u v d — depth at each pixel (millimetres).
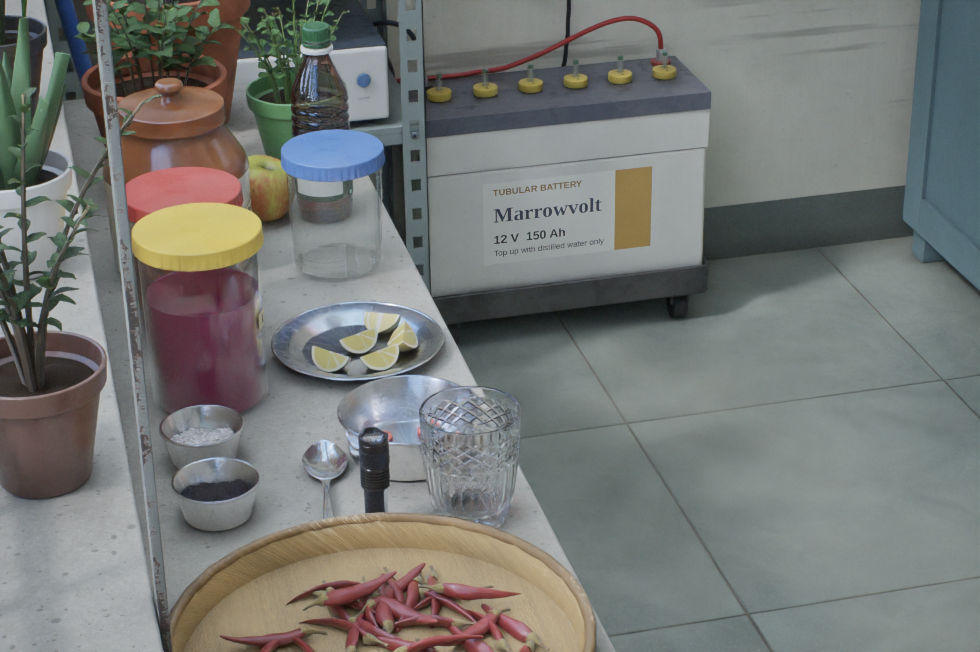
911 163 3798
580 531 3040
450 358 1943
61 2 2616
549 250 3532
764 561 2961
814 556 2972
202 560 1636
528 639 1516
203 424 1795
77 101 2582
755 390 3423
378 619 1536
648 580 2922
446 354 1950
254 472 1691
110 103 1049
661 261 3597
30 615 1200
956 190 3646
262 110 2293
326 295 2069
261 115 2298
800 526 3044
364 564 1619
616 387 3439
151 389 1895
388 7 3509
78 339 1338
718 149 3787
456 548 1628
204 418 1794
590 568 2951
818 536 3019
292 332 1971
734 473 3183
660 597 2883
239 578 1589
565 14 3595
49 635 1182
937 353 3535
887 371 3478
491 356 3546
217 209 1839
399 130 3211
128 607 1207
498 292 3526
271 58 3117
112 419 1410
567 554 2984
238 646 1522
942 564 2949
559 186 3482
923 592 2885
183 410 1786
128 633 1183
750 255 3903
